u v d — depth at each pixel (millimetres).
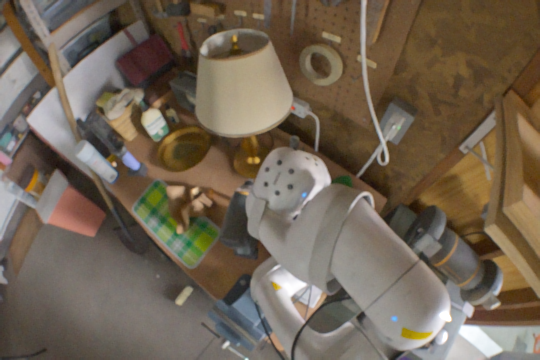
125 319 1360
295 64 553
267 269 382
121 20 750
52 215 1036
